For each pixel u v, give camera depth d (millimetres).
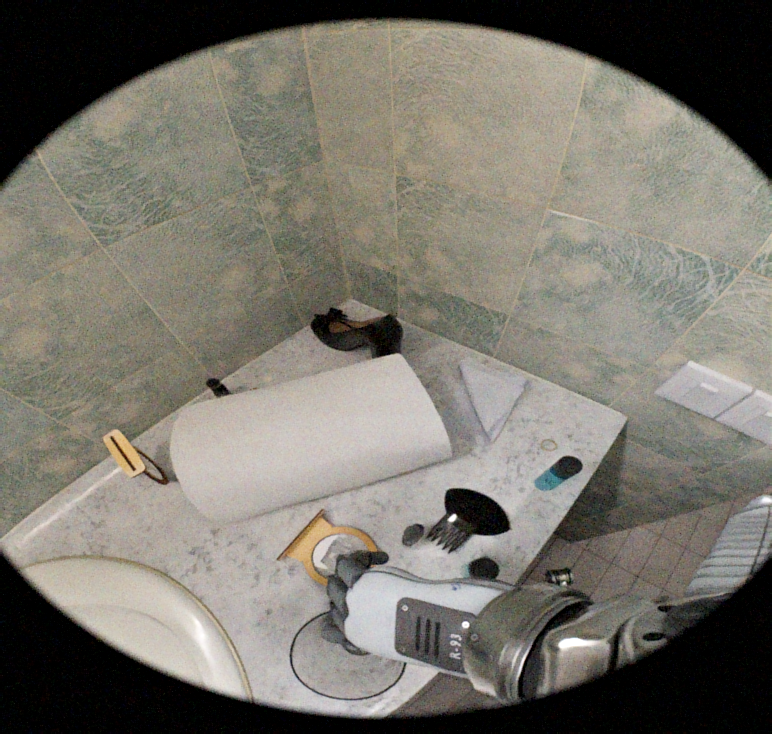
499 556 446
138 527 481
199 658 360
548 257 447
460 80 331
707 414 464
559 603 131
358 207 569
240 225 496
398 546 460
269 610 410
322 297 726
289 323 700
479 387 599
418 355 680
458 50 303
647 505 743
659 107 253
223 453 435
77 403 466
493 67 303
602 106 282
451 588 163
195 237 458
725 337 382
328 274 698
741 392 407
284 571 442
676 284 375
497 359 667
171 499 509
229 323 591
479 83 324
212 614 405
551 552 1188
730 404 429
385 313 757
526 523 473
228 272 530
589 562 1156
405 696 339
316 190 553
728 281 337
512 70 296
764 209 265
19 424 414
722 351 397
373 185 515
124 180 351
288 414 471
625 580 1105
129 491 518
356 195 550
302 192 536
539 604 129
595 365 539
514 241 457
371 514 490
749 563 138
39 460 462
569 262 435
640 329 446
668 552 1153
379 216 559
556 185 370
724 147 246
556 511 481
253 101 391
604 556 1165
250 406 488
